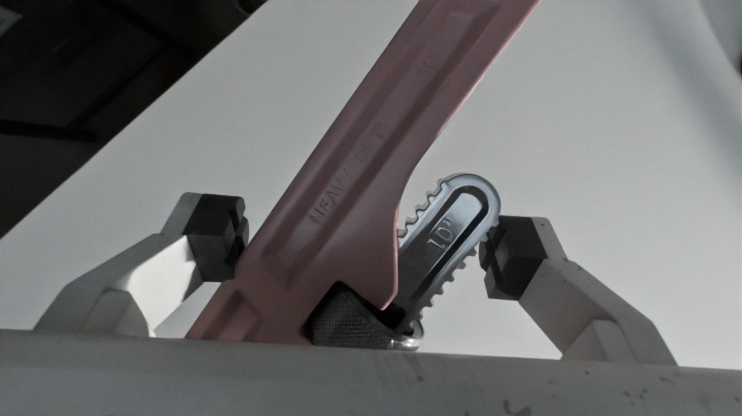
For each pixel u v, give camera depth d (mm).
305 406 55
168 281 89
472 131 416
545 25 401
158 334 447
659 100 412
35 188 1338
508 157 420
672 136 417
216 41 1273
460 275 438
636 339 76
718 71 408
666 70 408
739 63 407
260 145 418
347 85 409
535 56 406
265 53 405
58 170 1330
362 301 102
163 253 84
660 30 402
